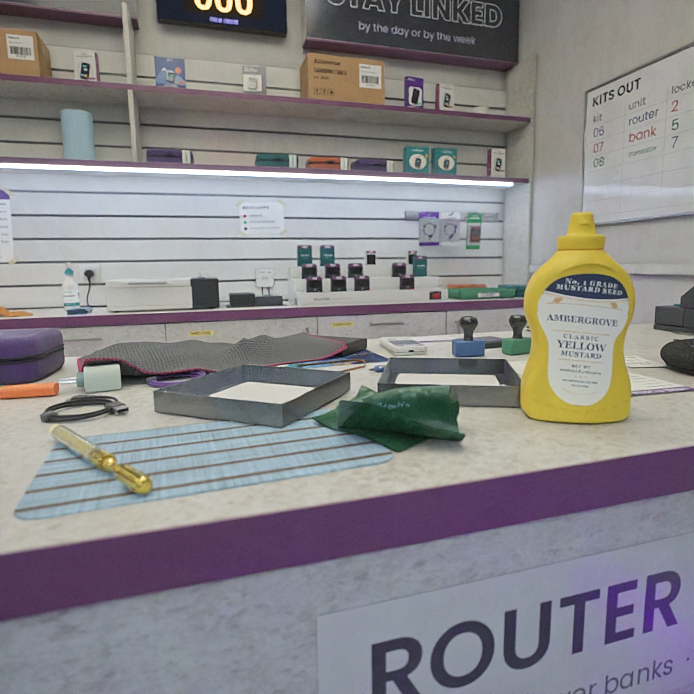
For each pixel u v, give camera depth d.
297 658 0.354
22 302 2.151
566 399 0.452
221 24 2.190
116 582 0.280
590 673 0.440
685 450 0.396
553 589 0.414
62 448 0.408
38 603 0.269
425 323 2.246
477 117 2.424
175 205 2.281
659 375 0.646
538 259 2.551
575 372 0.449
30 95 2.015
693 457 0.400
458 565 0.384
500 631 0.404
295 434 0.436
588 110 2.154
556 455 0.382
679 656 0.472
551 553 0.410
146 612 0.318
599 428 0.443
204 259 2.358
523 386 0.479
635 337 0.975
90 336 1.851
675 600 0.460
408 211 2.601
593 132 2.134
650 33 1.856
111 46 2.143
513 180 2.526
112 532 0.279
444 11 2.452
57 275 2.177
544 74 2.425
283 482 0.342
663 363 0.722
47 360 0.683
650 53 1.861
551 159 2.414
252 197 2.376
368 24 2.352
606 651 0.442
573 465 0.365
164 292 1.960
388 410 0.402
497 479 0.346
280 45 2.344
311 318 2.090
